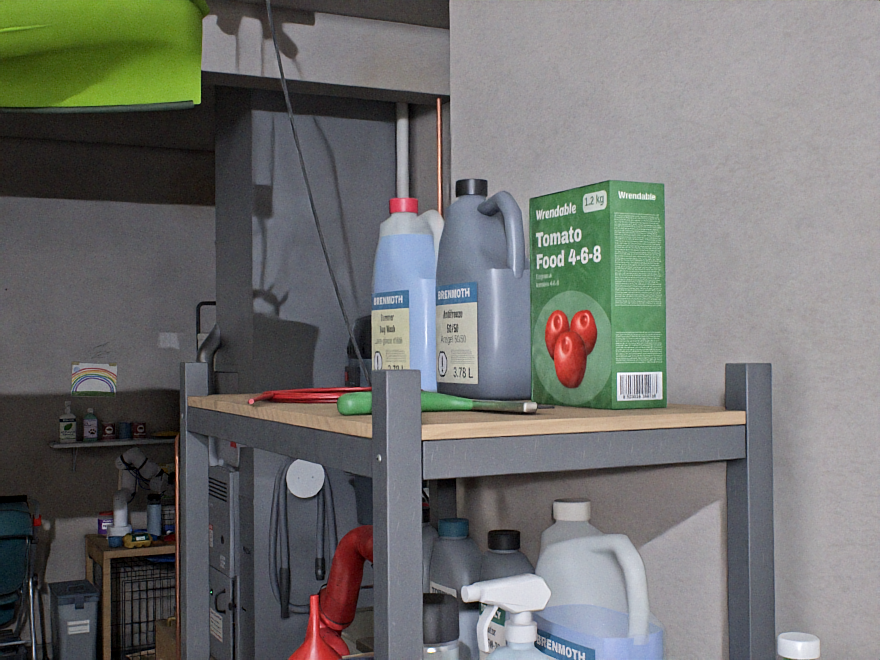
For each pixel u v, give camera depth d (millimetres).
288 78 4147
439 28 4424
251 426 1372
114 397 6862
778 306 1233
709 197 1335
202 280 7112
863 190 1127
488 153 1819
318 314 4723
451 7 1935
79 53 1661
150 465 6575
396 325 1676
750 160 1273
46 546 6675
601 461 1106
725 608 1311
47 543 6677
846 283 1147
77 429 6764
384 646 1009
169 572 6954
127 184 6918
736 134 1293
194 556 1666
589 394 1266
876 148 1112
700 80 1350
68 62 1679
